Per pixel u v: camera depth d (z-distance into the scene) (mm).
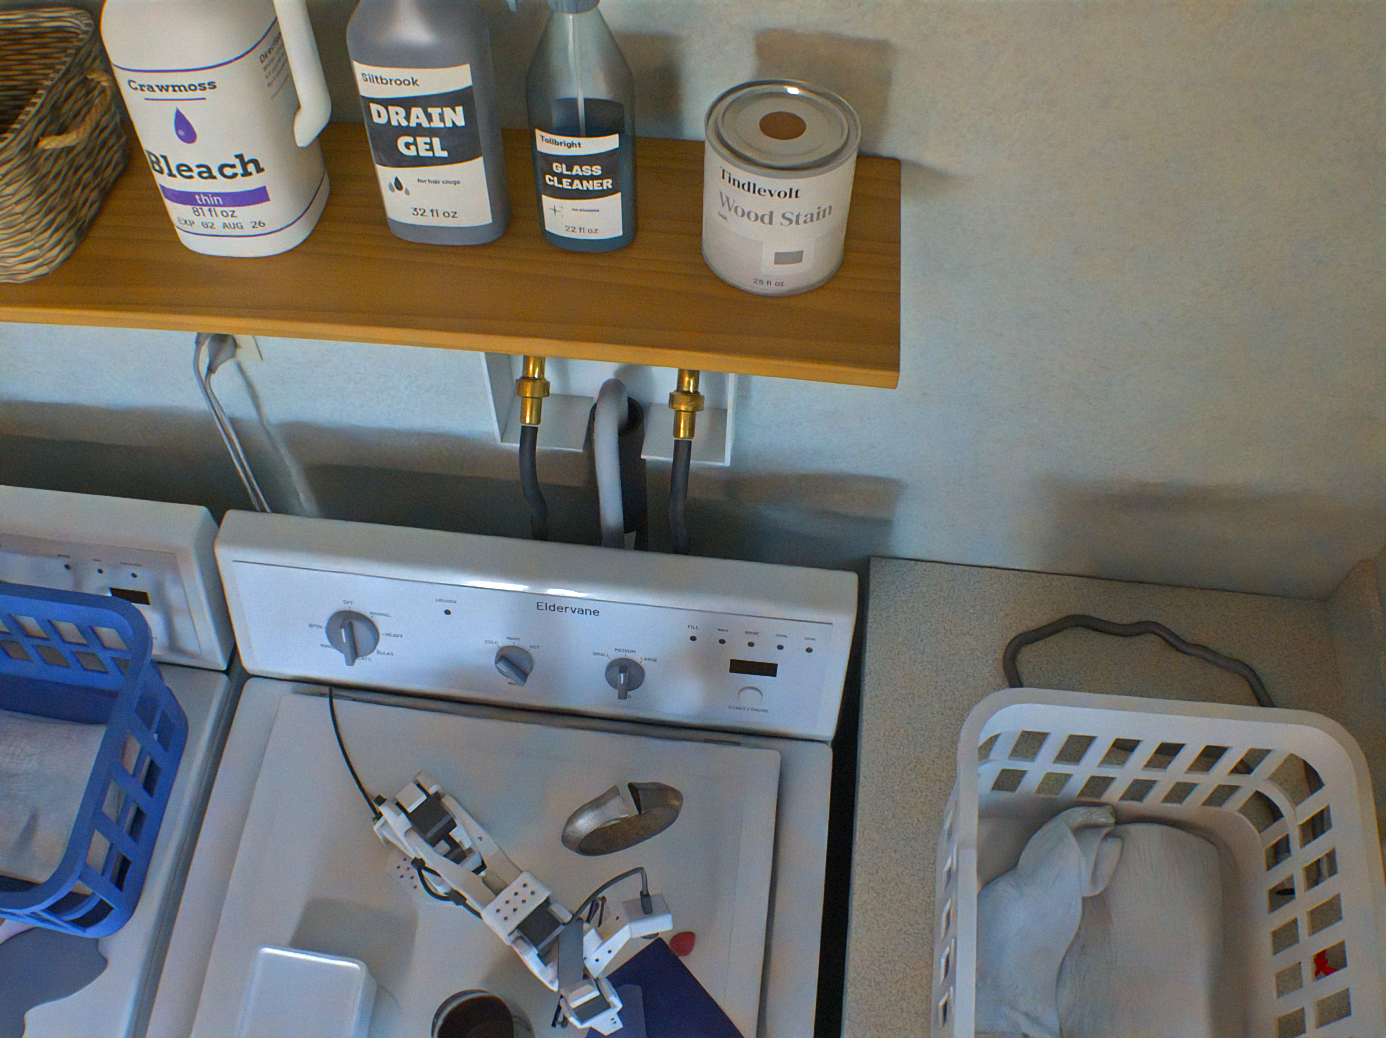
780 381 1219
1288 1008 1074
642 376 1227
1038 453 1270
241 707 1332
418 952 1166
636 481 1294
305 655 1314
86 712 1315
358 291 866
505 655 1268
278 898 1190
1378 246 965
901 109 923
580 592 1223
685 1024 1125
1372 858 991
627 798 1265
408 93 771
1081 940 1190
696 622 1230
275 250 879
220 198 830
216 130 776
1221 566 1411
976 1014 1117
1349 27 793
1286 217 957
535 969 937
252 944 1161
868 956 1200
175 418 1378
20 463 1500
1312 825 1263
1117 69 862
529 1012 1137
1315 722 1067
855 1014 1166
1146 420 1204
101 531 1242
